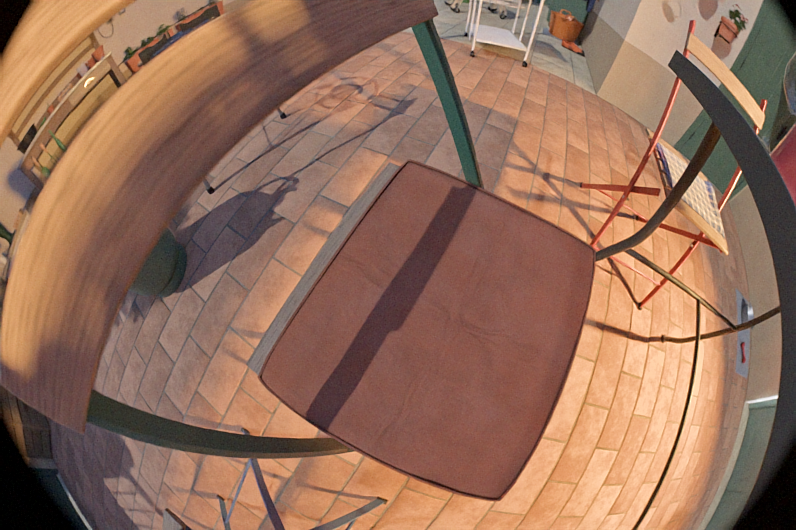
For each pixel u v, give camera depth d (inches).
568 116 47.30
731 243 32.37
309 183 36.60
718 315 10.95
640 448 16.76
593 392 22.55
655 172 41.38
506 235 11.02
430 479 6.43
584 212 34.84
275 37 3.45
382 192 12.03
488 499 5.75
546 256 10.42
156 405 19.31
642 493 11.86
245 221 33.59
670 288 28.24
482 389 8.14
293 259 30.98
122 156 2.01
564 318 9.17
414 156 39.07
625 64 41.50
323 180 36.84
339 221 33.67
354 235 10.94
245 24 2.87
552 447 19.81
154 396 19.91
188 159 2.98
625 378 22.69
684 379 20.22
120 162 2.00
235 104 3.37
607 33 48.25
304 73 4.23
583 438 19.70
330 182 36.64
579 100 51.99
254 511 14.57
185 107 2.67
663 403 19.35
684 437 14.62
